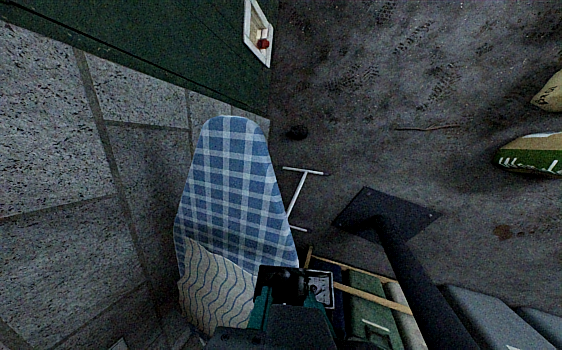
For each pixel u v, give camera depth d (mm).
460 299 956
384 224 925
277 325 76
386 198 1001
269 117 1090
